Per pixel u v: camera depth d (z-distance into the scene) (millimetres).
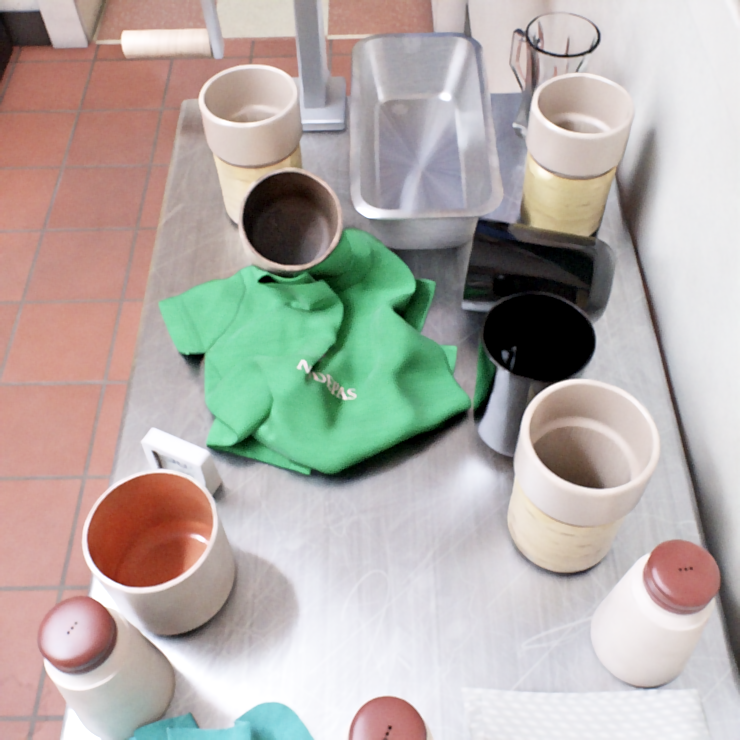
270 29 2328
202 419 660
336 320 692
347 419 642
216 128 685
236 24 2344
